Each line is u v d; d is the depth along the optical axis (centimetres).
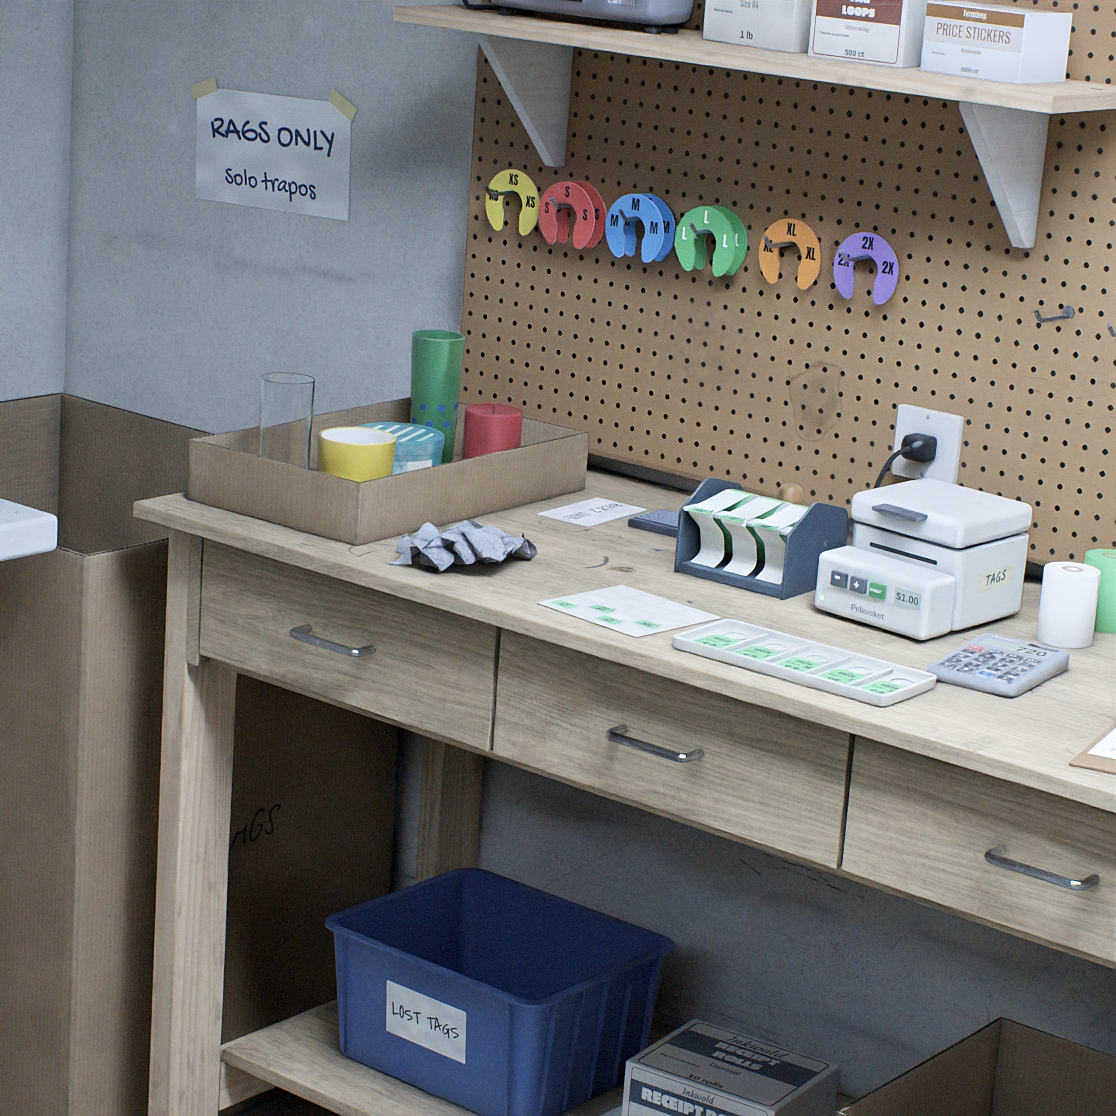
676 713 295.8
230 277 410.4
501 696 310.8
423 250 386.3
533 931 373.5
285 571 328.8
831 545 322.6
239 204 406.7
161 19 410.9
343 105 390.9
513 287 370.5
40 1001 361.9
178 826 347.6
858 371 339.0
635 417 361.3
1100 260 316.5
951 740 272.7
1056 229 319.4
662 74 350.1
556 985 372.0
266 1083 371.1
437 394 359.1
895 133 330.5
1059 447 323.6
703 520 322.2
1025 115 313.2
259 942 383.7
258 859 379.9
